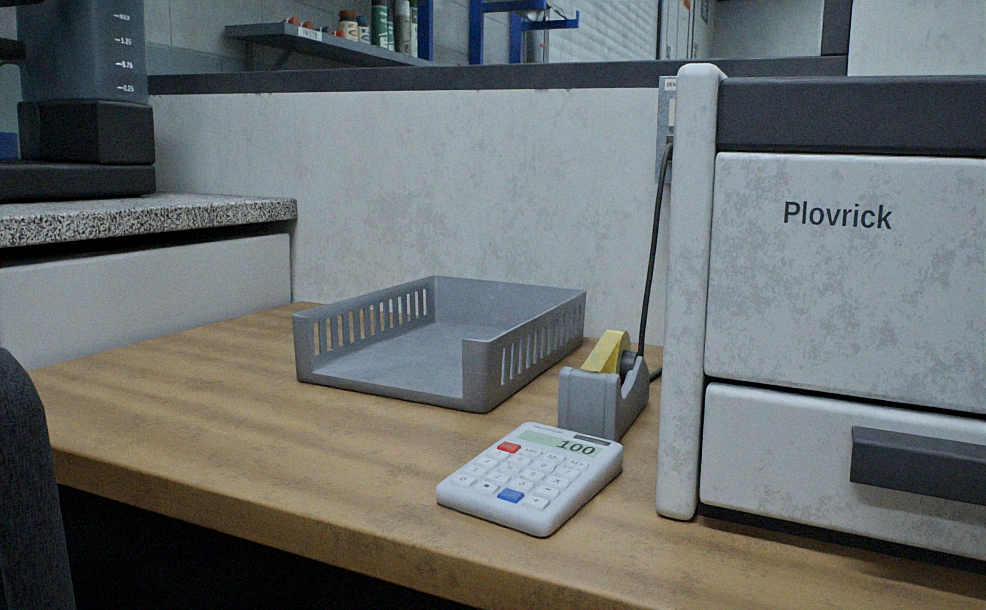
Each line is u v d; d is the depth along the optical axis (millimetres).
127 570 970
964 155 441
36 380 829
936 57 886
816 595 452
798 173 478
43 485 307
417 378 859
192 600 1080
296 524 544
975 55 870
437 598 1235
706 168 500
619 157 1060
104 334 974
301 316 831
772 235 489
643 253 1063
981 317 446
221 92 1379
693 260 510
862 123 459
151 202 1106
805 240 481
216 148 1363
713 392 515
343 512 542
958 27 873
